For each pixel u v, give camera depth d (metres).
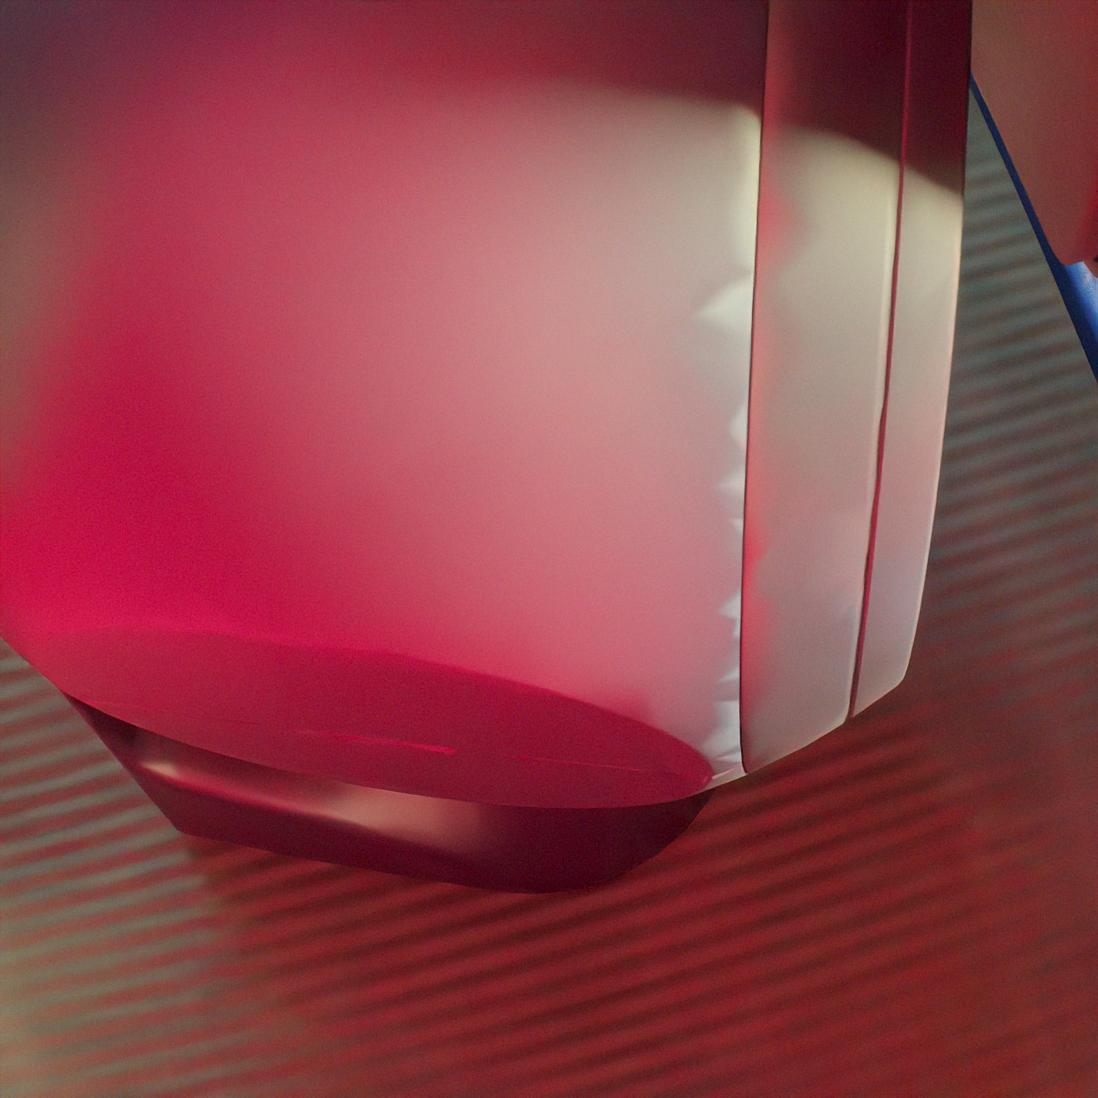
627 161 0.074
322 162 0.074
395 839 0.181
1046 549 0.208
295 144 0.073
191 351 0.078
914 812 0.198
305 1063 0.190
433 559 0.083
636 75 0.074
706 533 0.084
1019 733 0.200
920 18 0.078
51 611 0.093
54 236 0.078
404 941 0.195
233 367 0.078
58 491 0.085
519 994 0.192
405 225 0.074
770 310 0.079
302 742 0.115
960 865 0.195
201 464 0.081
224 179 0.074
